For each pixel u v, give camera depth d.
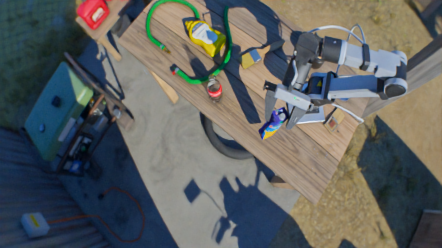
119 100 1.571
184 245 1.470
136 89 1.672
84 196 1.515
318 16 1.815
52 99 1.073
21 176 1.086
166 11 0.919
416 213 1.504
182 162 1.574
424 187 1.544
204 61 0.872
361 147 1.606
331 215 1.514
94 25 1.348
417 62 0.590
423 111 1.670
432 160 1.587
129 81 1.684
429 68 0.554
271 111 0.609
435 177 1.486
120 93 1.666
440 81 1.737
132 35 0.897
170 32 0.898
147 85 1.678
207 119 1.561
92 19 1.294
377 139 1.618
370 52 0.458
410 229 1.481
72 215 1.315
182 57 0.876
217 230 1.492
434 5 1.628
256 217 1.510
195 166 1.570
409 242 1.461
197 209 1.517
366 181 1.558
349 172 1.562
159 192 1.534
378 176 1.565
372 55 0.455
